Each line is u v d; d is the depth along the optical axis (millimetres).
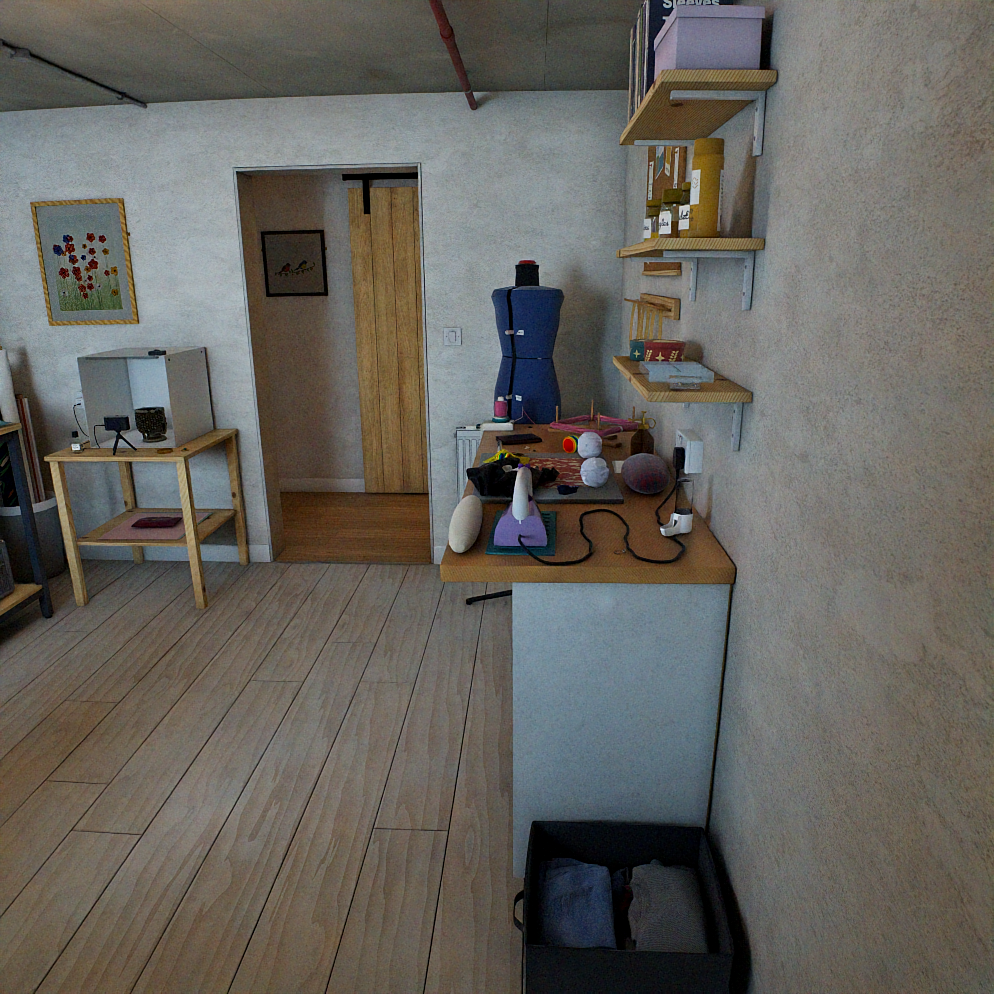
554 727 1633
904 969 781
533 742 1647
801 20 1111
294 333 4955
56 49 2489
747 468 1426
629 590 1530
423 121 3313
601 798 1684
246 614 3354
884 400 860
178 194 3446
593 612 1548
